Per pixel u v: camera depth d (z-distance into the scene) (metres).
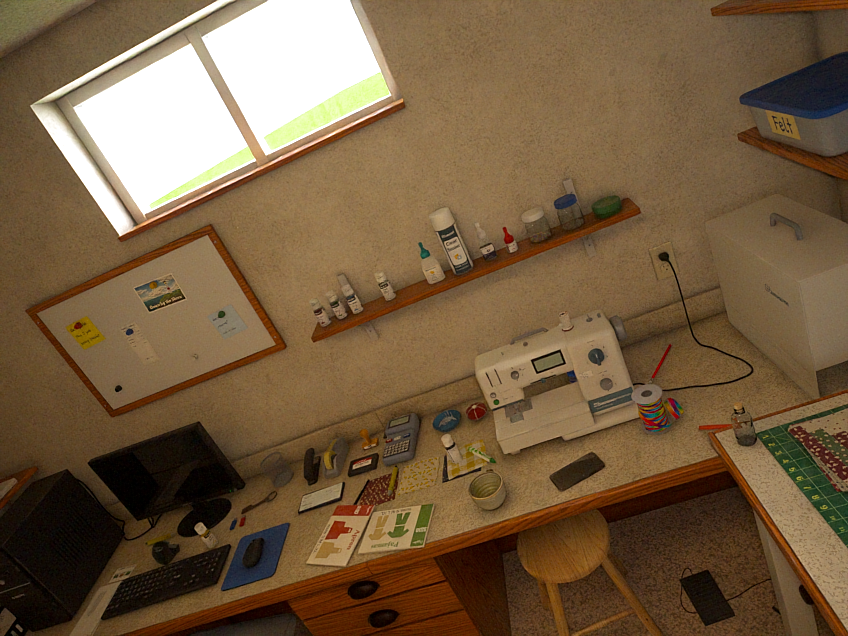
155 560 2.025
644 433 1.577
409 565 1.632
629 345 1.946
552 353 1.582
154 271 1.892
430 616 1.723
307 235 1.835
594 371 1.598
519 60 1.593
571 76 1.606
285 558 1.764
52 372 2.095
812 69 1.410
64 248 1.882
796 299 1.309
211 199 1.794
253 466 2.233
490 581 2.074
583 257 1.837
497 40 1.573
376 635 1.769
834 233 1.366
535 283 1.881
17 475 2.251
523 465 1.670
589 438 1.650
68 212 1.828
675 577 2.004
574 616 2.039
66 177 1.778
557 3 1.530
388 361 2.028
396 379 2.059
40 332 2.023
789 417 1.241
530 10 1.539
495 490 1.618
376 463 1.971
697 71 1.590
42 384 2.120
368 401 2.105
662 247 1.808
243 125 1.810
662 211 1.764
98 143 1.858
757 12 1.238
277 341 1.985
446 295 1.910
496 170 1.726
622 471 1.496
